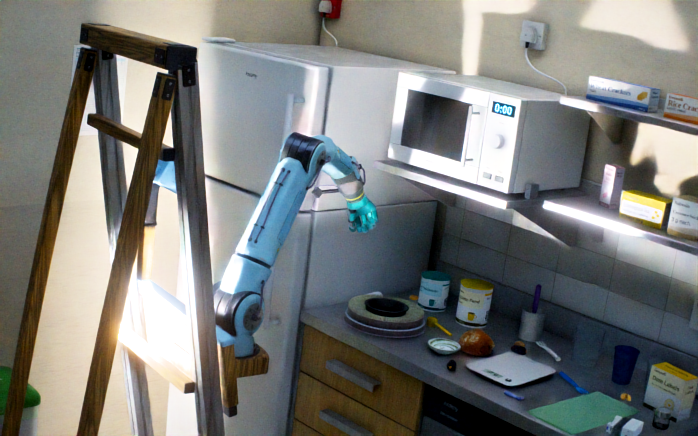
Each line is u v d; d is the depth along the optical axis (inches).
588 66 120.23
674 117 103.82
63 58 125.29
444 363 111.79
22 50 121.04
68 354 136.62
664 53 112.59
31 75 122.78
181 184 84.97
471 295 123.79
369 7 145.96
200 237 86.68
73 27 125.13
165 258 144.24
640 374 115.04
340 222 125.67
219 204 132.02
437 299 128.46
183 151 83.45
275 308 125.17
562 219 119.78
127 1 129.56
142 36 86.08
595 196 120.28
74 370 137.91
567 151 118.13
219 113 130.81
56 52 124.39
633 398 107.52
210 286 88.37
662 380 103.40
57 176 95.04
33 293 96.46
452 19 135.01
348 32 149.40
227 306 96.36
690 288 112.02
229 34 142.18
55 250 131.40
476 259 134.65
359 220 122.54
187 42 137.69
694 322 110.77
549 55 124.22
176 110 82.88
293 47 138.55
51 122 126.42
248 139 126.82
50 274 131.72
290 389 127.00
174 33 135.86
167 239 143.67
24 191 126.12
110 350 84.19
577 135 118.79
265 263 98.51
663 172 113.88
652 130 114.54
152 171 82.44
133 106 134.35
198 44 139.02
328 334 120.27
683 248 101.58
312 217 122.96
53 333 134.15
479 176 114.60
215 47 130.66
